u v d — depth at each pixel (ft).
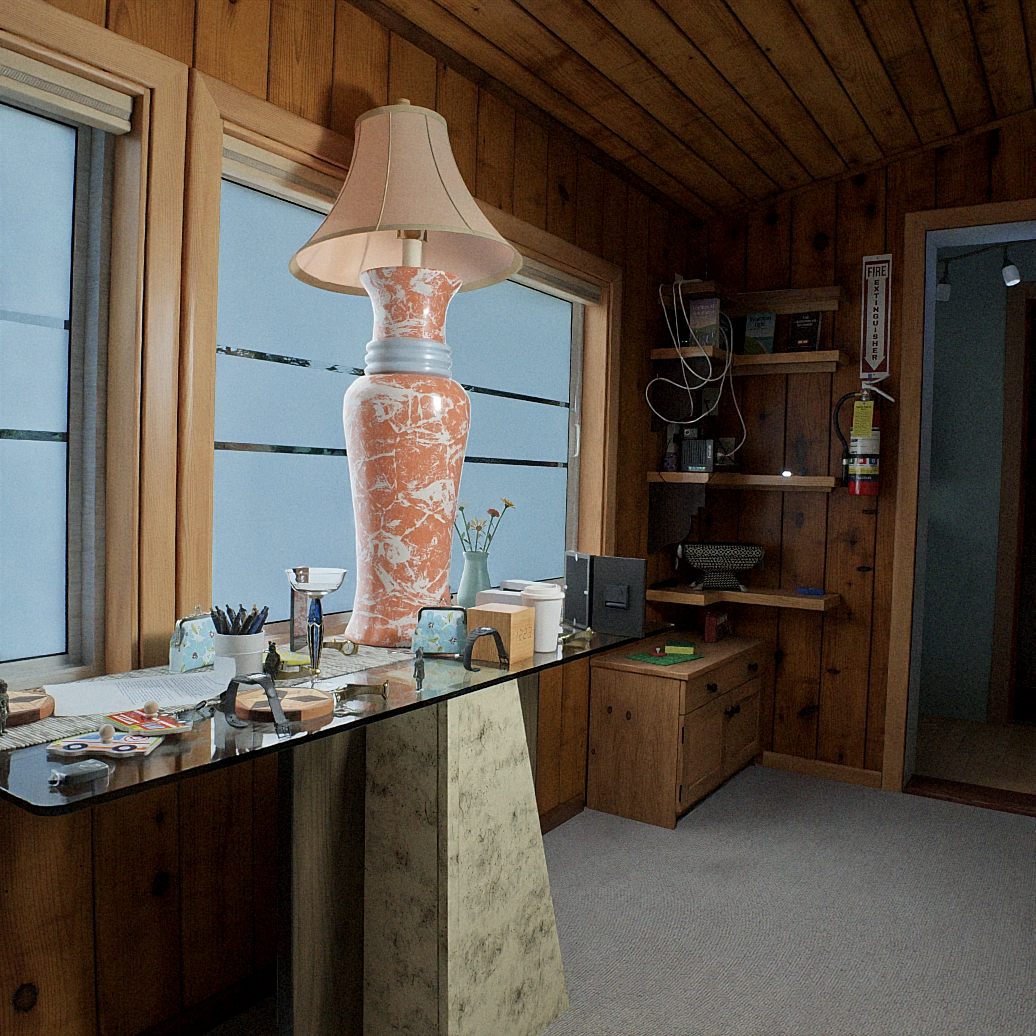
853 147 10.020
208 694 4.439
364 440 5.856
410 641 5.865
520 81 7.781
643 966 6.508
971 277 13.707
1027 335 13.454
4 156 4.739
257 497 6.372
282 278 6.471
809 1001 6.059
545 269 8.783
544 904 5.664
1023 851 8.676
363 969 5.182
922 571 10.818
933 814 9.711
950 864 8.375
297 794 4.694
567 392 9.770
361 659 5.463
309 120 6.009
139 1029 5.155
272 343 6.423
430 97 7.070
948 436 13.949
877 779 10.568
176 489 5.271
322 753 4.840
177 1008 5.384
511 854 5.329
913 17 7.497
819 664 11.001
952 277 13.864
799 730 11.149
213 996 5.595
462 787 4.903
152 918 5.221
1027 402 13.474
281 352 6.499
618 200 9.860
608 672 9.588
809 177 10.730
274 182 5.884
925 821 9.500
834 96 8.765
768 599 10.556
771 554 11.329
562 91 8.042
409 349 5.909
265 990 5.930
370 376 5.908
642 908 7.435
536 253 8.489
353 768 5.052
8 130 4.747
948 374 13.931
